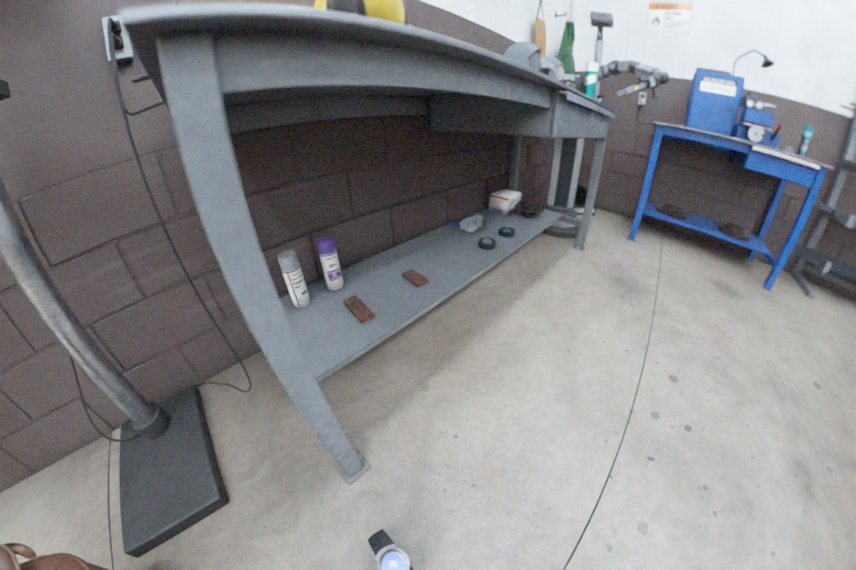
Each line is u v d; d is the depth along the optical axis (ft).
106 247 1.557
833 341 2.213
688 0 3.728
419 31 0.905
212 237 0.758
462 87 1.387
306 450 2.094
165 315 2.132
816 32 1.910
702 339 2.950
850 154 2.266
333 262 3.045
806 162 2.488
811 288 3.360
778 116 3.434
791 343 2.480
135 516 1.112
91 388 1.596
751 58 3.357
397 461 2.060
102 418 1.697
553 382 2.719
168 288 2.113
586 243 5.782
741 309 3.369
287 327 1.095
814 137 2.918
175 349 2.283
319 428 1.446
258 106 2.047
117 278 1.690
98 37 0.949
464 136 4.618
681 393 2.314
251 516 1.508
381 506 1.716
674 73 4.895
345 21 0.699
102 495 1.211
